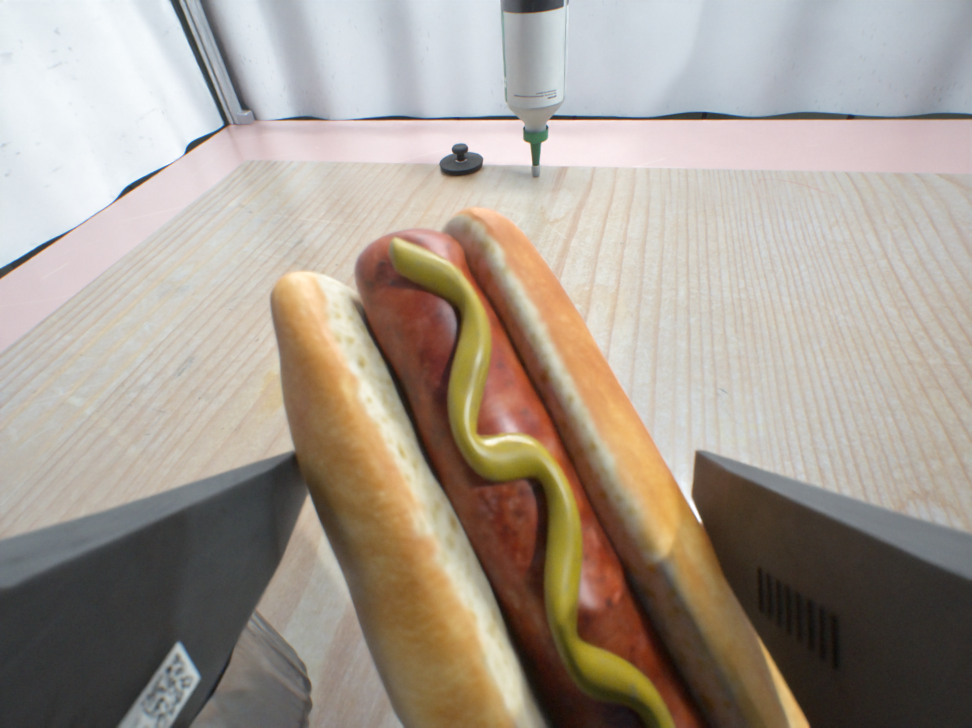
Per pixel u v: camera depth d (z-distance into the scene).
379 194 0.631
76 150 0.640
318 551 0.303
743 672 0.078
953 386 0.347
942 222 0.484
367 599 0.084
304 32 0.763
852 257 0.458
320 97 0.828
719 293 0.439
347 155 0.734
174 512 0.067
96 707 0.057
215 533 0.075
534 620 0.081
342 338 0.090
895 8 0.597
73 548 0.056
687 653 0.081
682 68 0.696
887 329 0.391
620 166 0.632
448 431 0.085
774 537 0.074
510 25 0.500
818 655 0.067
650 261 0.481
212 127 0.855
